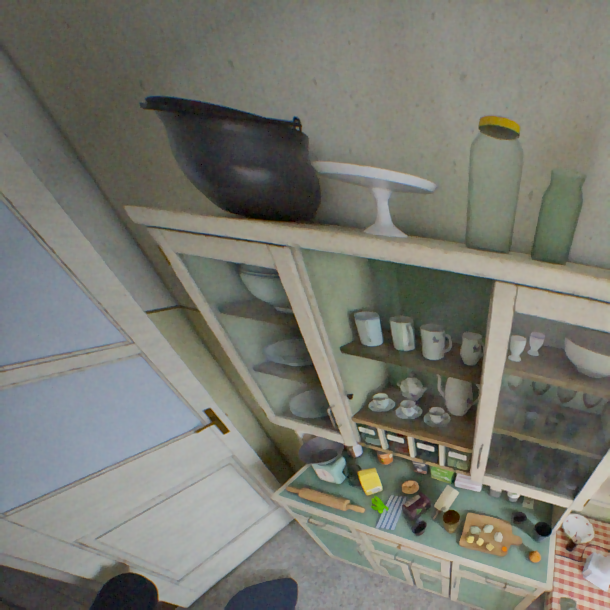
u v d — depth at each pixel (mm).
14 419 762
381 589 1709
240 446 1423
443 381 1035
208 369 1327
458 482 1320
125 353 913
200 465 1276
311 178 575
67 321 784
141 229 916
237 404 1522
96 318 833
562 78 461
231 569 1650
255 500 1636
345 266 698
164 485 1169
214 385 1375
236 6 494
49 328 759
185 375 1093
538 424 847
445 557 1069
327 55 514
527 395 976
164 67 587
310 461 1127
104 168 793
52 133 735
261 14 494
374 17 465
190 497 1290
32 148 713
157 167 752
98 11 544
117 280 833
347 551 1532
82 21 562
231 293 783
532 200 598
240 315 756
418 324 891
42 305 734
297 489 1167
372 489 1223
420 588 1649
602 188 551
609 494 1249
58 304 758
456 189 620
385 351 781
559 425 859
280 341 971
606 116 479
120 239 924
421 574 1371
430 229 695
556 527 1158
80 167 799
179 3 509
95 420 916
